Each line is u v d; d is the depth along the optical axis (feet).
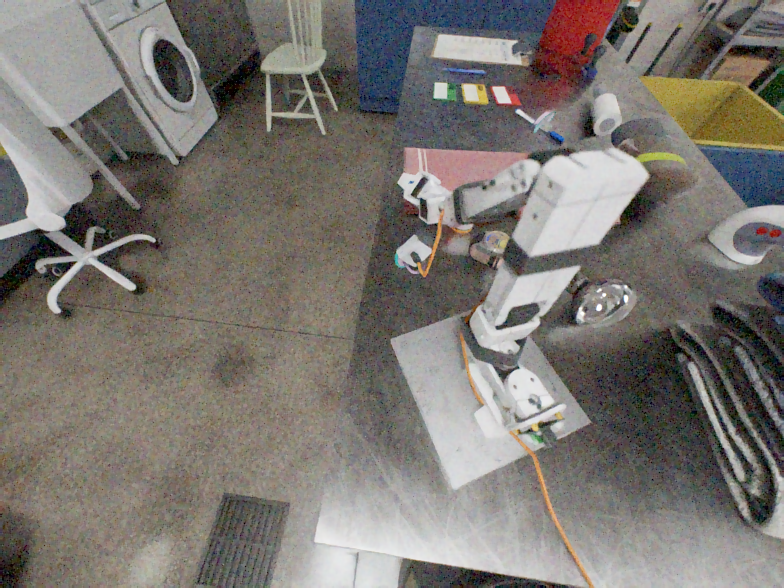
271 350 4.305
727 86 3.504
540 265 0.622
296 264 5.202
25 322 4.516
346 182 6.503
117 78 5.150
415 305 1.349
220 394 3.951
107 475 3.429
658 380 1.167
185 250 5.357
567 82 2.687
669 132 2.218
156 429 3.705
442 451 0.991
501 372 0.932
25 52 3.899
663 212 1.719
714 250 1.557
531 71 2.814
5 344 4.314
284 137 7.493
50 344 4.321
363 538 0.890
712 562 0.868
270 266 5.171
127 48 5.276
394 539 0.889
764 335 0.927
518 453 0.990
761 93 8.252
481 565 0.859
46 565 2.995
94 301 4.737
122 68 5.381
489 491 0.959
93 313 4.615
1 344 4.314
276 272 5.099
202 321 4.557
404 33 6.492
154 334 4.427
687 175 1.502
